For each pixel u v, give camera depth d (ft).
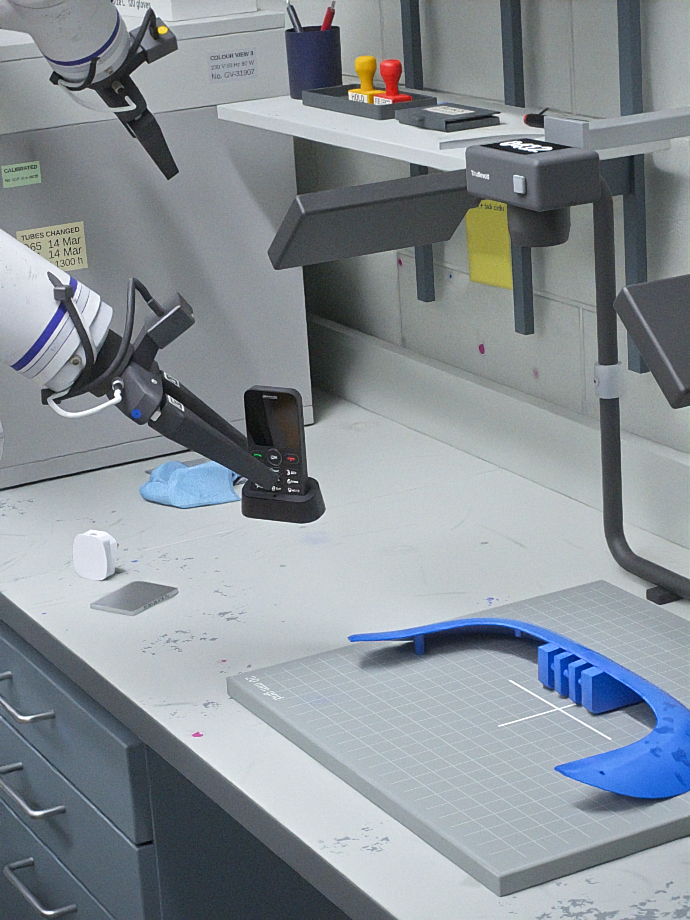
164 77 9.227
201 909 7.709
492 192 6.176
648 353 5.290
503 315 9.201
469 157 6.250
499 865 5.697
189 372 9.596
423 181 7.006
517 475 9.059
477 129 8.087
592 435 8.496
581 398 8.791
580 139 6.126
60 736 8.052
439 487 8.974
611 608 7.386
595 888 5.677
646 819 5.891
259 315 9.693
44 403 6.721
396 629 7.504
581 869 5.767
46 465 9.377
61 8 7.953
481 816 5.973
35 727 8.308
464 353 9.553
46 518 8.922
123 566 8.302
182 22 9.275
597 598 7.483
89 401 9.404
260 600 7.859
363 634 6.999
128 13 9.677
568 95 8.454
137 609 7.800
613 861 5.811
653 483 8.188
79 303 6.593
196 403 6.929
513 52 8.537
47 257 9.164
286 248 6.959
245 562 8.256
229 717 6.883
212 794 6.578
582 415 8.660
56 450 9.383
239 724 6.826
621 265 8.360
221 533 8.597
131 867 7.622
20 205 9.058
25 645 8.385
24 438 9.302
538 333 8.983
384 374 9.931
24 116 8.979
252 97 9.438
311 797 6.300
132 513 8.911
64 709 7.946
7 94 8.924
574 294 8.689
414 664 7.031
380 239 7.143
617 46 8.106
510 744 6.404
